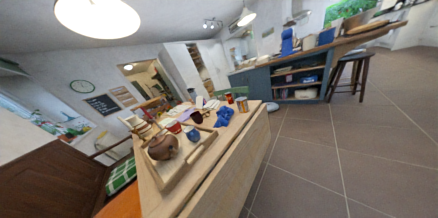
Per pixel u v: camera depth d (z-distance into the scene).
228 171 0.387
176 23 1.981
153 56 2.440
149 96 4.925
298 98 1.510
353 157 0.734
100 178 0.888
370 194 0.559
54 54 1.514
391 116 0.906
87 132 1.346
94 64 1.800
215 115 0.712
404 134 0.753
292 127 1.187
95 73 1.817
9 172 0.484
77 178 0.724
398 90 1.143
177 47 2.316
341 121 1.035
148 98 4.870
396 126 0.820
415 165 0.598
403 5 2.154
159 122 1.024
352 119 1.013
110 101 1.981
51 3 0.948
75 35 1.388
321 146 0.880
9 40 1.131
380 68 1.686
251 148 0.541
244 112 0.588
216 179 0.335
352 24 1.112
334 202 0.577
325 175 0.697
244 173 0.502
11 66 1.167
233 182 0.425
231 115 0.600
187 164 0.348
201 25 2.433
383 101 1.079
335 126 1.007
